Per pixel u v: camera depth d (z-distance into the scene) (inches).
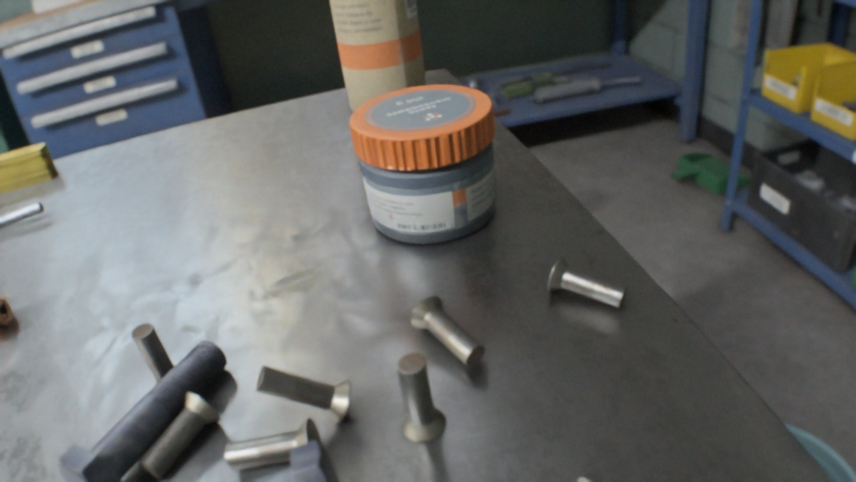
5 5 73.38
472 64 99.85
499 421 8.14
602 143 91.36
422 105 11.86
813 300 56.08
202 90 67.21
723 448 7.22
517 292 10.48
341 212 13.56
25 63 56.69
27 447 8.34
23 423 8.80
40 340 10.69
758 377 49.01
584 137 93.82
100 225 14.57
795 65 56.15
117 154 18.86
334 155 16.29
